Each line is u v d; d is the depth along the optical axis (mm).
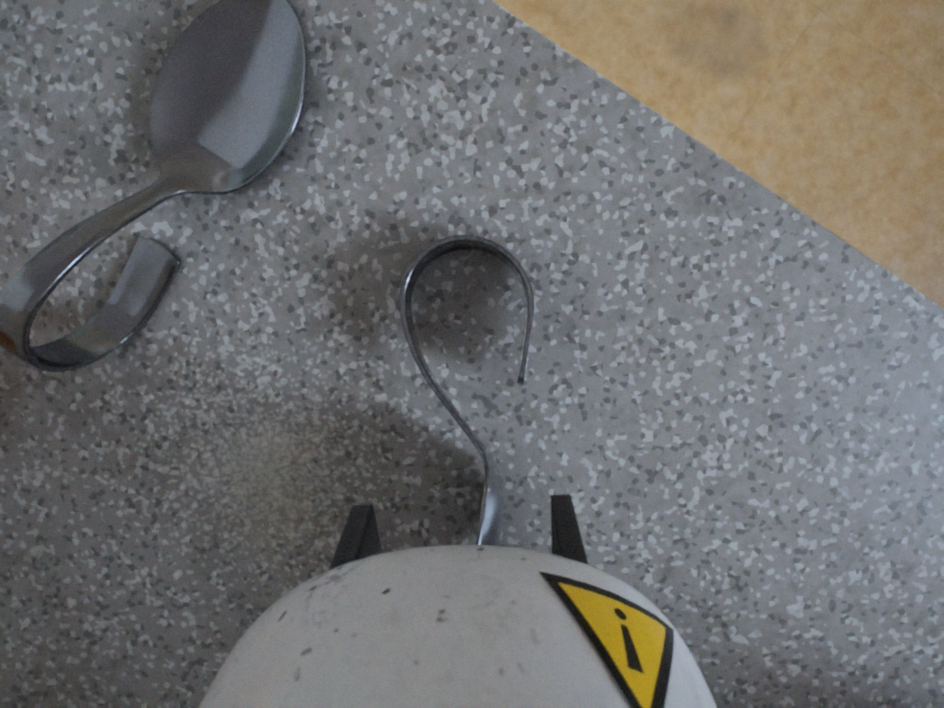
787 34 966
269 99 153
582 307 160
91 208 163
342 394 168
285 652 59
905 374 158
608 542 170
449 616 59
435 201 158
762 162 998
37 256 126
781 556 168
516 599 61
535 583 64
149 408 171
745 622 172
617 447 166
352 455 170
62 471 176
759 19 964
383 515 173
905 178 990
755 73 977
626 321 160
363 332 164
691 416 163
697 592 171
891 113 976
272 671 58
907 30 955
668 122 152
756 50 972
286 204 160
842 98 976
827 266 155
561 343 162
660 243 156
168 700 186
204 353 168
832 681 173
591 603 63
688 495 167
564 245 158
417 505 171
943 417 160
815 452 163
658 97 991
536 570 67
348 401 168
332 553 175
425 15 151
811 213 1006
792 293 157
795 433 162
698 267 157
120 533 178
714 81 982
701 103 989
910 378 158
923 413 160
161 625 182
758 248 155
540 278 160
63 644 185
